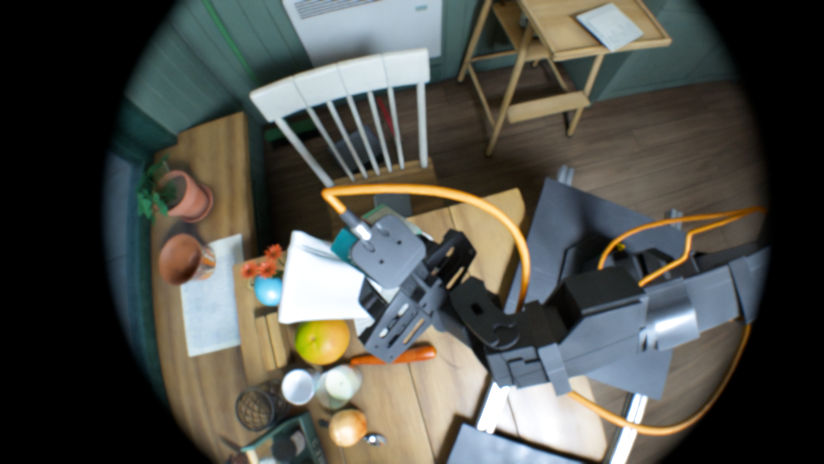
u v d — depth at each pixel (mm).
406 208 983
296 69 1339
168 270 677
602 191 1500
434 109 1643
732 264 189
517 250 652
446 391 566
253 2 973
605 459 515
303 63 1320
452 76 1703
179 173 727
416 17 1164
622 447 501
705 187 1513
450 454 502
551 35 810
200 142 880
